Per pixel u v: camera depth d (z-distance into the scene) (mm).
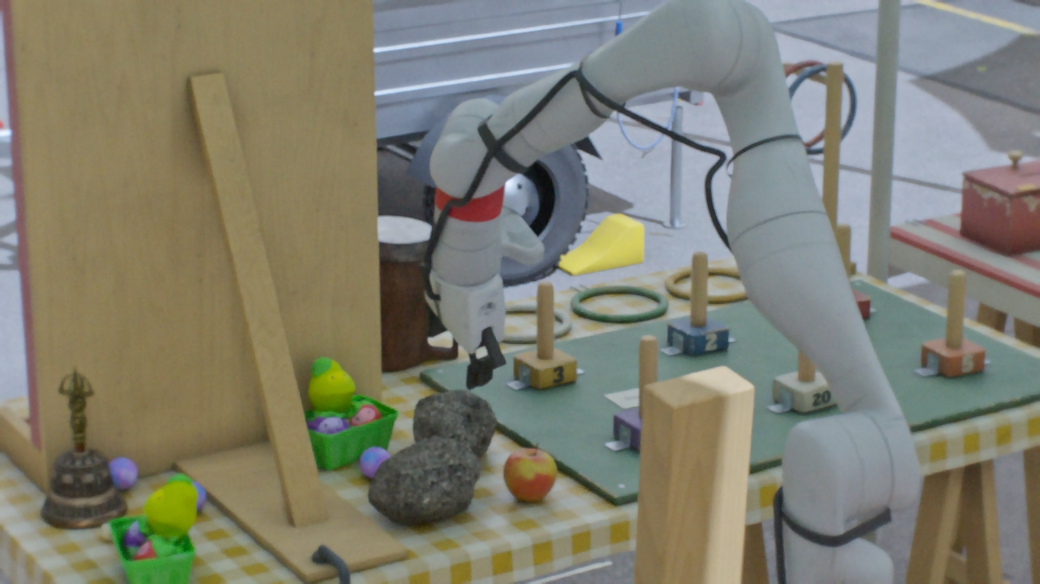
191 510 2520
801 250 2169
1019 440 2985
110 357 2742
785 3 8634
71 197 2665
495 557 2626
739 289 3427
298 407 2671
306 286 2847
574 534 2673
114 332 2736
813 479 2104
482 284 2596
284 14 2738
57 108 2629
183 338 2782
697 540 1004
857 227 6148
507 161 2419
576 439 2877
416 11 5567
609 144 6887
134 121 2679
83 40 2623
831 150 3464
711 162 6711
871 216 3561
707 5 2230
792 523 2141
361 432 2829
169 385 2790
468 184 2445
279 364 2671
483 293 2595
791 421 2929
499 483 2786
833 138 3459
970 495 3079
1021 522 4457
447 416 2781
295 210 2812
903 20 8372
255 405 2855
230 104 2707
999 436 2967
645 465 998
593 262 5803
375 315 2906
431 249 2562
